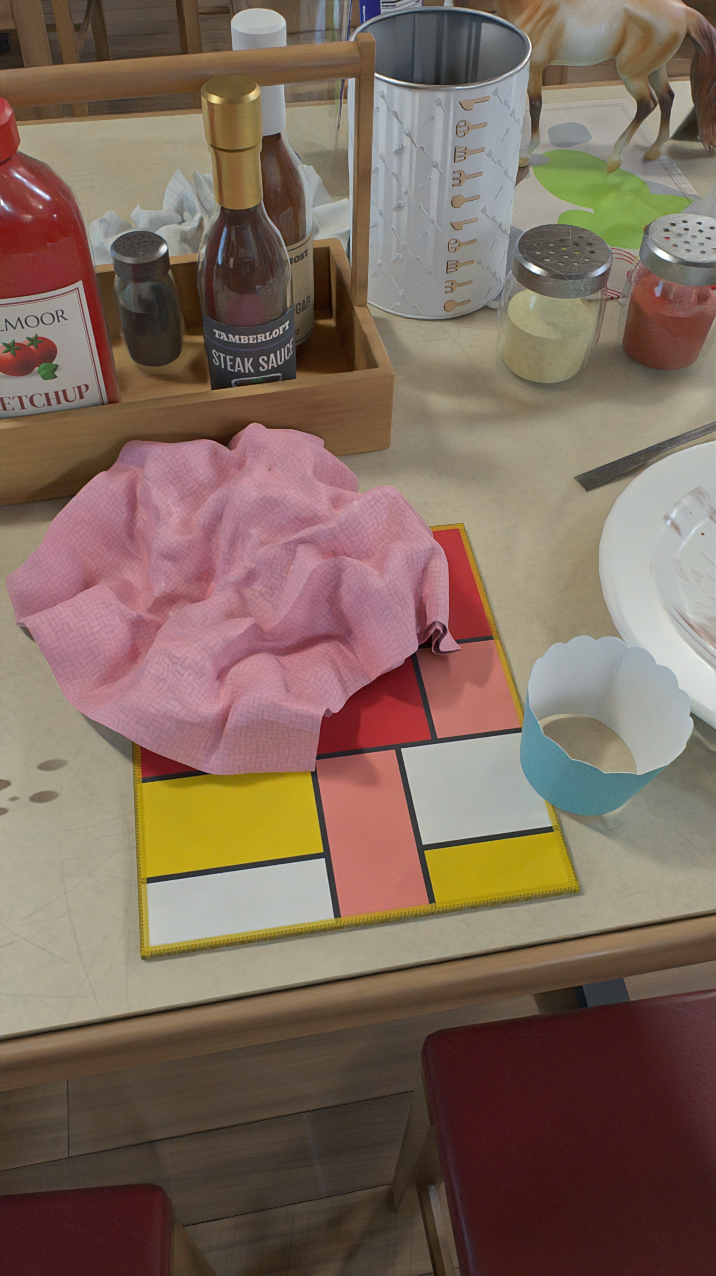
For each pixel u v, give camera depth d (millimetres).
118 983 413
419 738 482
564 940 432
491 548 562
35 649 514
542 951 424
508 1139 653
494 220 648
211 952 421
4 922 427
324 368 642
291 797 461
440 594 481
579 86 904
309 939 425
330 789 464
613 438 619
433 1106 679
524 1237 618
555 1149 650
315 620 499
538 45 734
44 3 2805
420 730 484
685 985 1185
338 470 554
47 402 537
